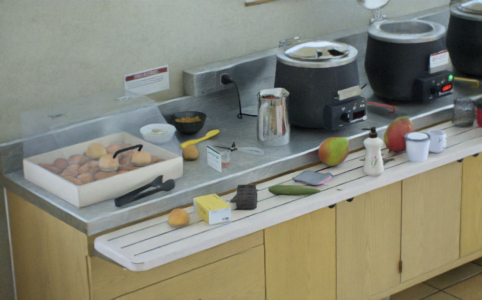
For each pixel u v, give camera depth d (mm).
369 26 5110
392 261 5047
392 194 4941
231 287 4521
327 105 4689
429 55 4963
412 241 5093
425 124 4925
